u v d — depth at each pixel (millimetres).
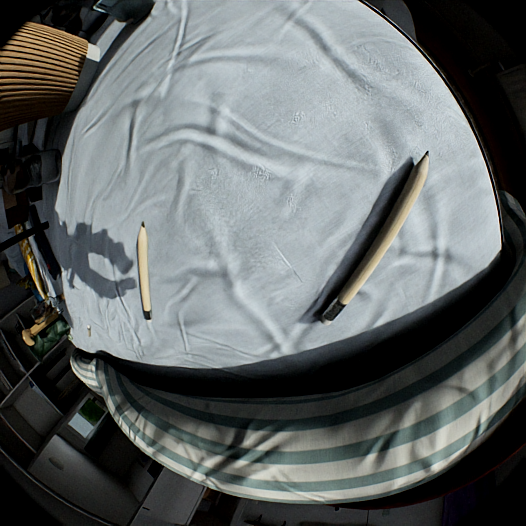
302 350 116
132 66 59
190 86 63
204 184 85
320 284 91
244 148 73
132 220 109
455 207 55
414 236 68
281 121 64
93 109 77
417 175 52
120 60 56
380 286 83
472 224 53
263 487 52
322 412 77
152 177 91
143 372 255
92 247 141
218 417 101
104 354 329
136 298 148
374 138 57
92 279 170
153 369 224
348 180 68
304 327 106
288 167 72
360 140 59
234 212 88
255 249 93
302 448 63
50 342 318
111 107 75
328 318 90
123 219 111
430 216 61
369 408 63
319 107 57
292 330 110
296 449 64
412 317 84
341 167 66
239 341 128
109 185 102
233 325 122
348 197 71
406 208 59
